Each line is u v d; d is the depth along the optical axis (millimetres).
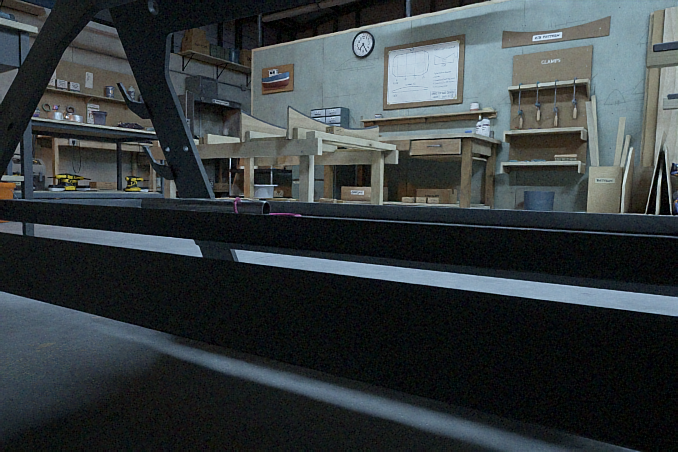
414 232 356
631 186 4067
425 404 644
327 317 357
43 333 916
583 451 534
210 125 8588
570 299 1311
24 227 1855
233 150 3061
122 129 4555
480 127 4663
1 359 776
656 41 4171
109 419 585
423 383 307
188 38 8048
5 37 1766
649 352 258
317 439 548
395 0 9076
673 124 4067
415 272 1697
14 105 731
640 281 285
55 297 521
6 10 6133
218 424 578
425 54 5444
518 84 4889
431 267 809
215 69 8797
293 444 536
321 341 352
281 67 6641
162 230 499
